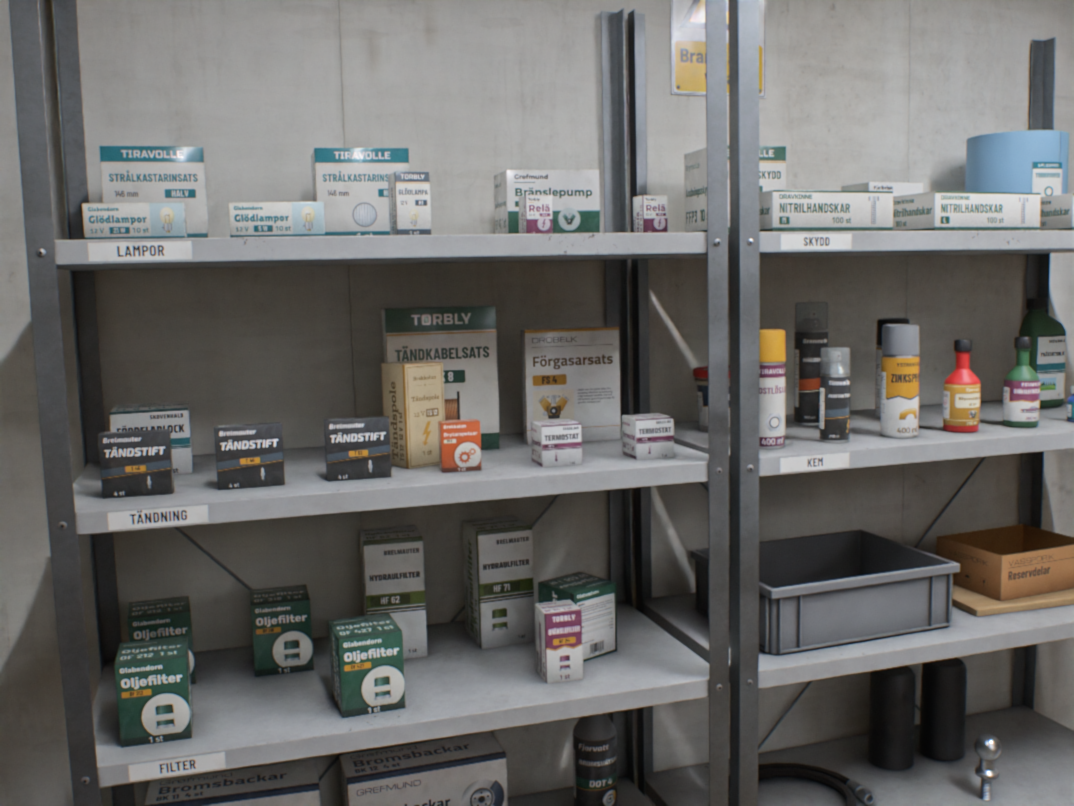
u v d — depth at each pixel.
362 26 1.874
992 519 2.413
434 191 1.945
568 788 2.136
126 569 1.853
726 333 1.647
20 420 1.775
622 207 2.031
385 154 1.702
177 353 1.840
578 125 2.014
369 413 1.954
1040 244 1.816
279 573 1.935
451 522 2.024
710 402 1.652
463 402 1.813
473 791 1.899
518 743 2.116
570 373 1.881
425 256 1.496
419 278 1.954
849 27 2.166
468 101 1.946
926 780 2.124
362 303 1.928
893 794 2.071
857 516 2.300
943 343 2.319
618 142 2.028
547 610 1.708
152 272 1.813
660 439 1.702
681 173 2.088
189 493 1.504
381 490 1.513
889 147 2.225
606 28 1.996
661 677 1.720
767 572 2.112
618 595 2.133
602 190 2.043
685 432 1.983
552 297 2.036
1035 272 2.359
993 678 2.465
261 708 1.628
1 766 1.824
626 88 2.035
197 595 1.895
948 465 2.359
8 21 1.703
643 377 2.097
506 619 1.882
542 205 1.612
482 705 1.623
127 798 1.883
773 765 2.174
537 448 1.668
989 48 2.274
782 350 1.757
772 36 2.116
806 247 1.677
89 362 1.786
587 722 1.989
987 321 2.349
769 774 2.145
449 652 1.860
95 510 1.401
